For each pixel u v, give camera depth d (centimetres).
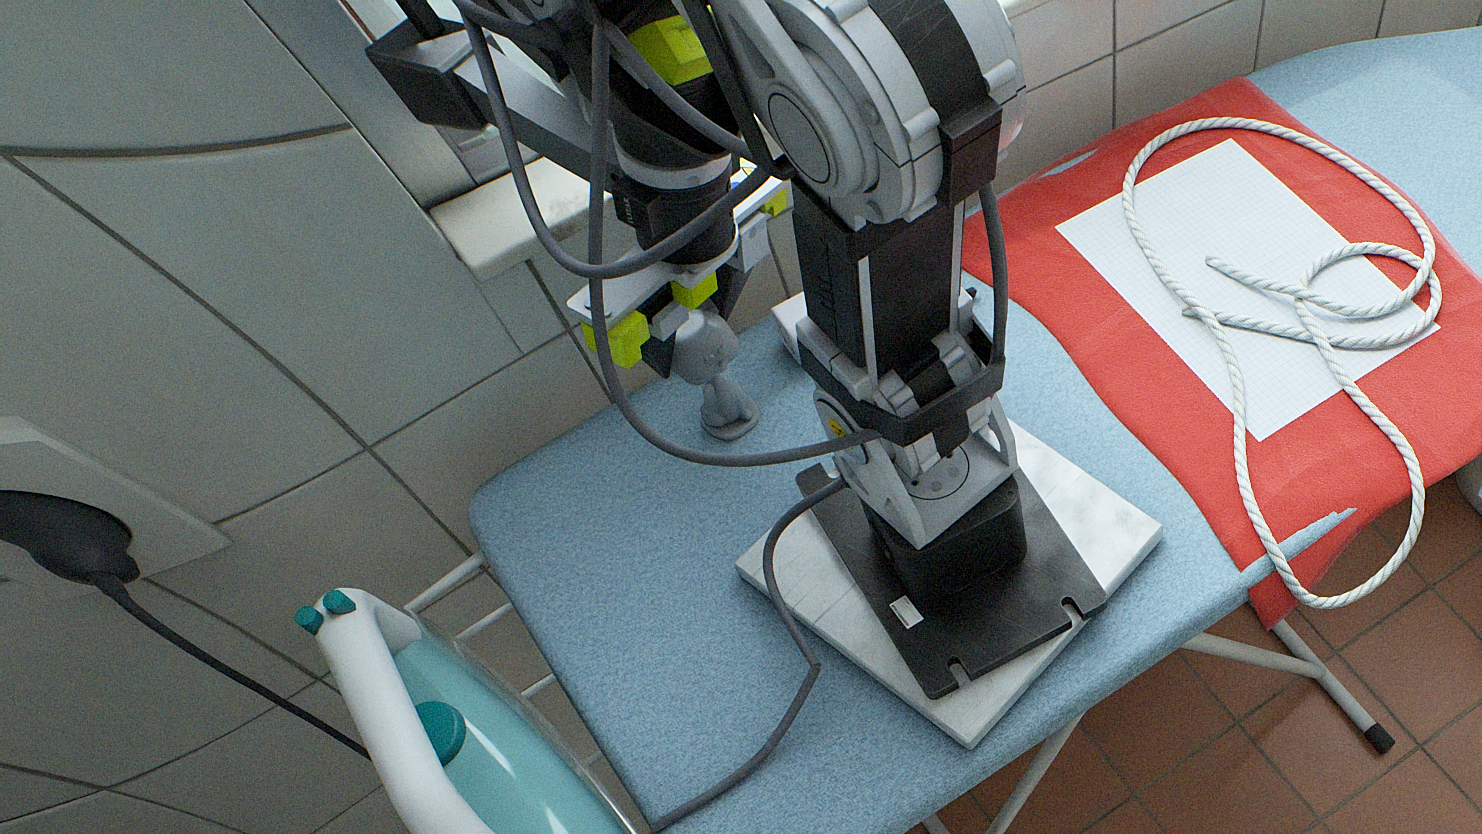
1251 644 164.3
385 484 67.6
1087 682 64.8
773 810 61.7
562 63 47.0
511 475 68.8
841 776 62.5
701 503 68.2
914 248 42.4
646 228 51.6
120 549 58.4
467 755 56.4
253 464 61.3
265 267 54.8
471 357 64.6
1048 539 65.1
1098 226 76.0
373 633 52.5
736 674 64.4
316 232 54.7
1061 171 77.9
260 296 55.5
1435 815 155.9
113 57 49.3
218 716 73.1
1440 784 157.4
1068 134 81.2
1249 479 69.4
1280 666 141.1
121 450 58.1
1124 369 72.0
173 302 54.4
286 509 64.5
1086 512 66.8
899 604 63.5
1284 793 156.6
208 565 64.4
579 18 42.8
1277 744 159.0
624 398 46.9
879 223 36.6
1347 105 81.0
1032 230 75.9
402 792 48.4
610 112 45.8
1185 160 78.4
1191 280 74.6
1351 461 69.8
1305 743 159.2
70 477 57.4
